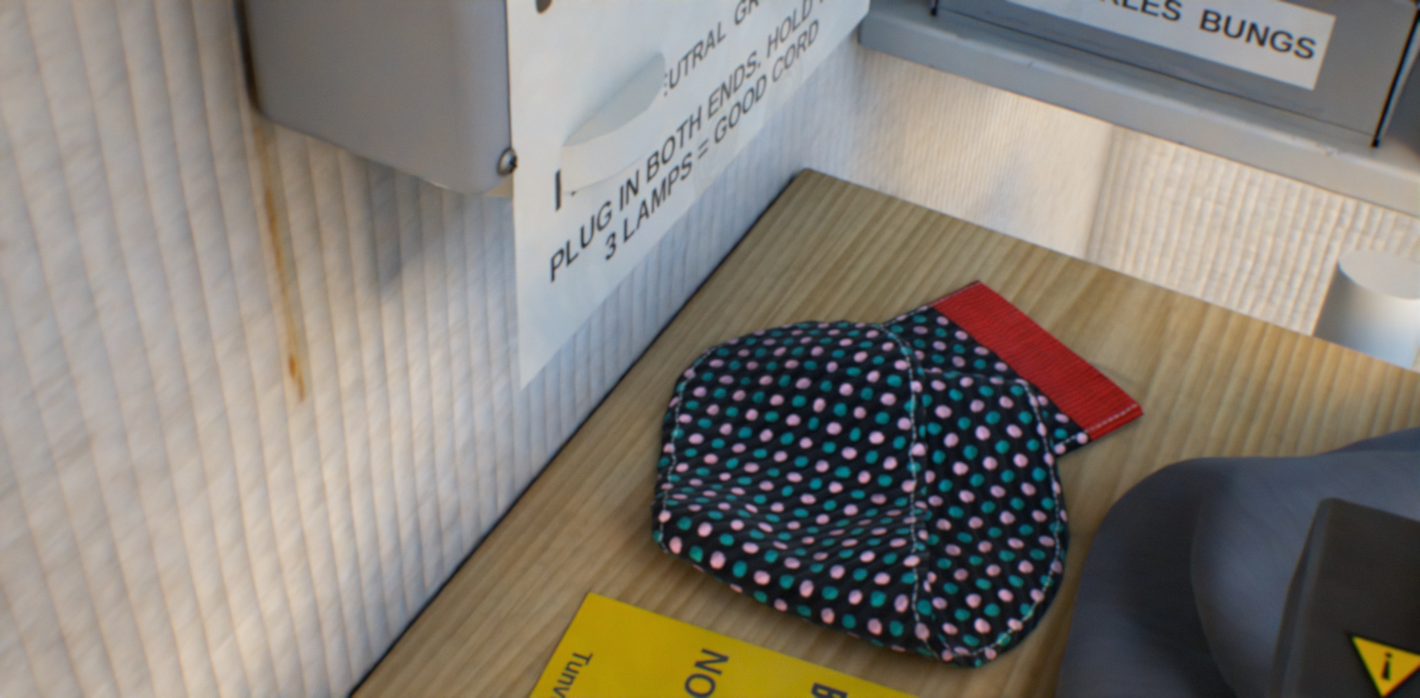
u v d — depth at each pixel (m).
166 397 0.386
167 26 0.346
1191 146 0.674
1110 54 0.677
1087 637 0.520
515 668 0.519
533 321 0.395
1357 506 0.268
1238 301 1.380
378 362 0.464
